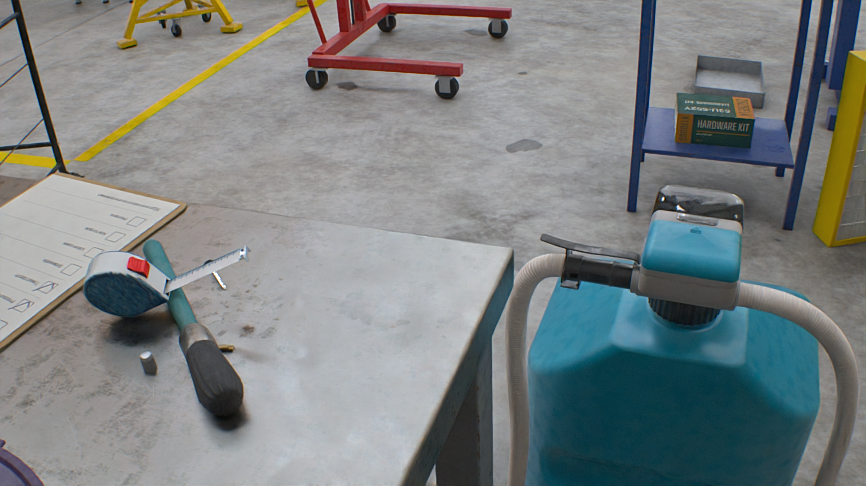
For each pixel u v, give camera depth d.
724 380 0.907
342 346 0.601
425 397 0.549
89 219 0.787
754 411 0.917
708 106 2.364
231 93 3.550
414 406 0.542
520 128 3.030
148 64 4.024
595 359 0.966
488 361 0.735
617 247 2.296
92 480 0.493
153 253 0.695
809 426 0.974
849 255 2.183
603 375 0.972
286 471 0.497
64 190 0.848
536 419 1.113
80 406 0.555
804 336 1.076
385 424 0.529
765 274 2.135
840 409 0.870
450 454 0.774
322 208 2.593
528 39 3.936
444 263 0.688
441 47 3.898
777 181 2.577
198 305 0.656
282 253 0.717
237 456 0.509
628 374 0.956
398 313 0.632
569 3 4.465
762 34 3.898
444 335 0.605
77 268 0.708
